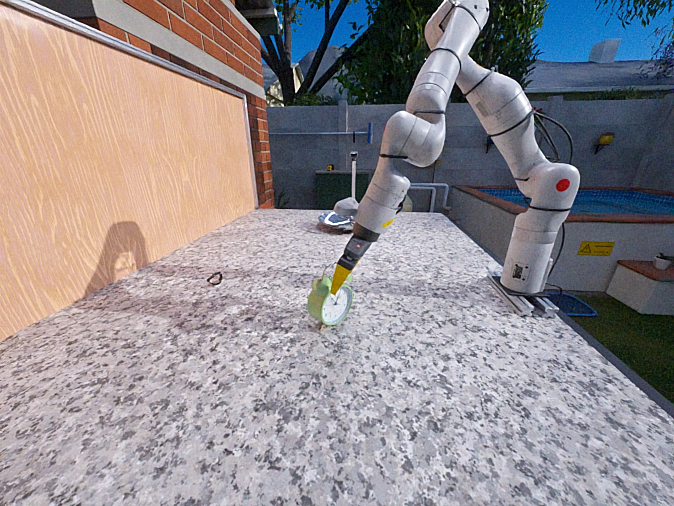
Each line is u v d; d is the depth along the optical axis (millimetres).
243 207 1654
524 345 550
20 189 591
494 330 595
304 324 618
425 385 457
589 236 2161
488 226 2863
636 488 318
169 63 984
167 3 1109
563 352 530
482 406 419
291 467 340
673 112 3403
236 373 483
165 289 775
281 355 525
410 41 5326
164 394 442
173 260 979
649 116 3547
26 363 507
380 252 1049
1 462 346
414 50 5375
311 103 5422
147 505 304
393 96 5577
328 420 398
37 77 613
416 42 5323
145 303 704
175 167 1061
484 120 585
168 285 798
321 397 435
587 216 2130
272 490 317
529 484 322
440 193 4198
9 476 331
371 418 401
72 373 484
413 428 387
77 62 695
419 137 412
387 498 309
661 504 303
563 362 505
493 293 748
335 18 6277
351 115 3917
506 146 603
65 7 824
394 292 755
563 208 597
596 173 3865
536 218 614
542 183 585
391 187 448
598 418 400
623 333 1801
